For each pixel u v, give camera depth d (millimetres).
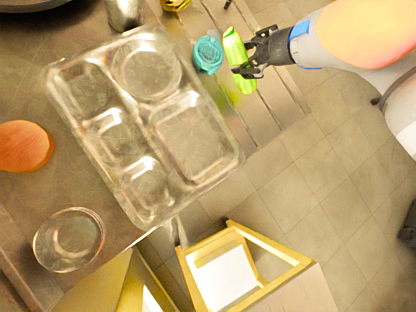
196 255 1163
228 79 643
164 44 503
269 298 593
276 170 1607
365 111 1928
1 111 434
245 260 1129
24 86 451
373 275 1732
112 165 451
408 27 276
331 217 1689
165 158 472
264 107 665
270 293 601
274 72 691
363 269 1712
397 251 1832
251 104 654
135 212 444
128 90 485
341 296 1627
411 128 271
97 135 466
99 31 506
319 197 1681
